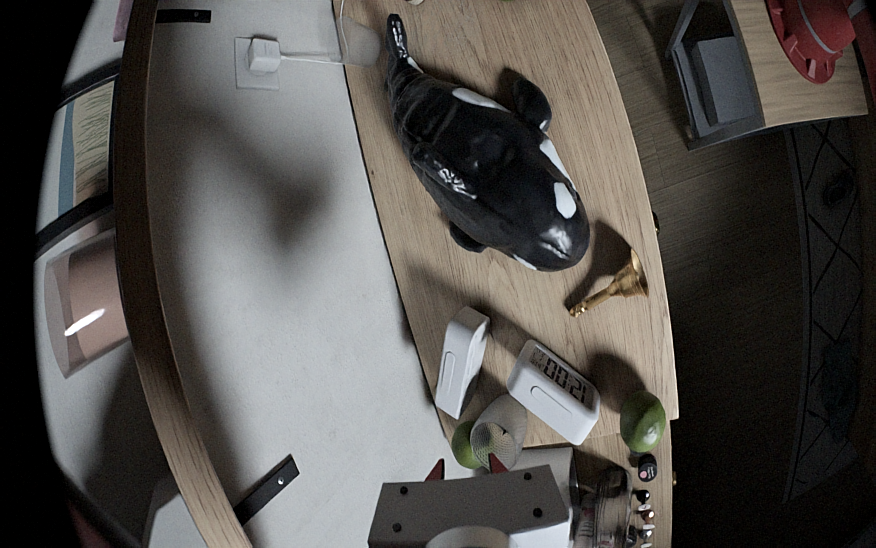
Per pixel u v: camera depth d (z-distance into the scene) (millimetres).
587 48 344
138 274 93
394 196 521
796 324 835
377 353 510
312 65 460
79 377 88
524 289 458
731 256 955
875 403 422
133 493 124
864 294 559
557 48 360
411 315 560
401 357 560
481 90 418
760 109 358
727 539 1128
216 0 262
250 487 266
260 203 352
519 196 339
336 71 516
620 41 971
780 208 804
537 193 336
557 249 350
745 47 338
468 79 422
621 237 383
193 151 256
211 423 243
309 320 402
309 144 444
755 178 841
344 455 405
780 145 748
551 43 362
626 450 541
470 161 358
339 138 507
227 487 239
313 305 413
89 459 79
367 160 531
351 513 386
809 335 797
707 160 930
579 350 441
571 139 383
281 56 370
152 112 191
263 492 275
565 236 344
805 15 192
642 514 548
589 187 388
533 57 377
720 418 1081
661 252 1092
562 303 438
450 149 361
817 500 788
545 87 381
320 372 402
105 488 90
